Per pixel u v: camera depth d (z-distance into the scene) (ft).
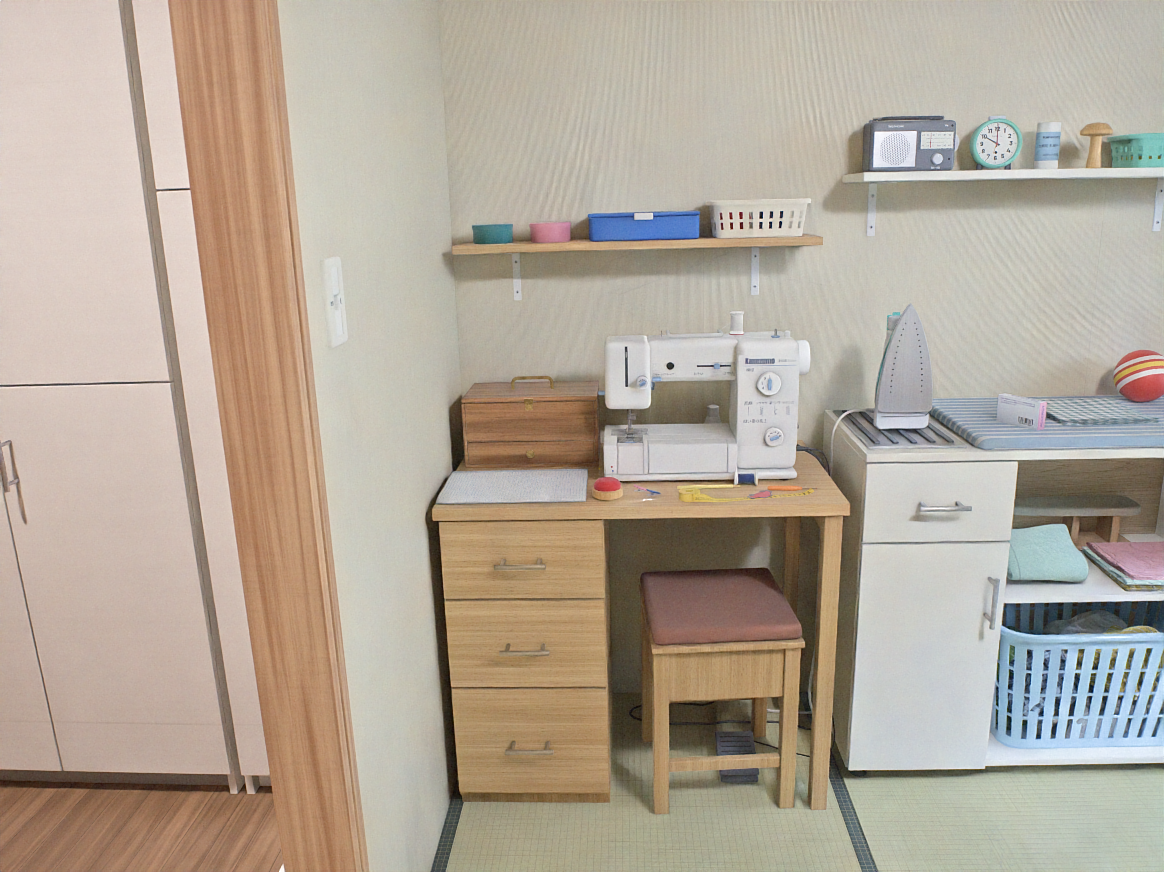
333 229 4.087
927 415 6.215
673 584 6.583
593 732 6.152
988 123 6.265
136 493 5.961
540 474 6.307
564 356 7.123
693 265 6.897
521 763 6.241
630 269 6.925
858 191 6.701
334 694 3.959
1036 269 6.788
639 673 7.815
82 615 6.218
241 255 3.474
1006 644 6.370
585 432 6.513
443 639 6.367
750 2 6.397
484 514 5.750
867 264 6.836
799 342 6.086
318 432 3.774
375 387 4.745
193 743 6.447
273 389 3.608
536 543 5.810
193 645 6.238
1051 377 6.995
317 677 3.938
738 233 6.355
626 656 7.778
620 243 6.330
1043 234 6.719
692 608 6.187
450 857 5.913
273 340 3.555
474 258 6.955
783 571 7.262
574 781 6.260
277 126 3.392
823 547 5.758
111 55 5.244
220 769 6.495
